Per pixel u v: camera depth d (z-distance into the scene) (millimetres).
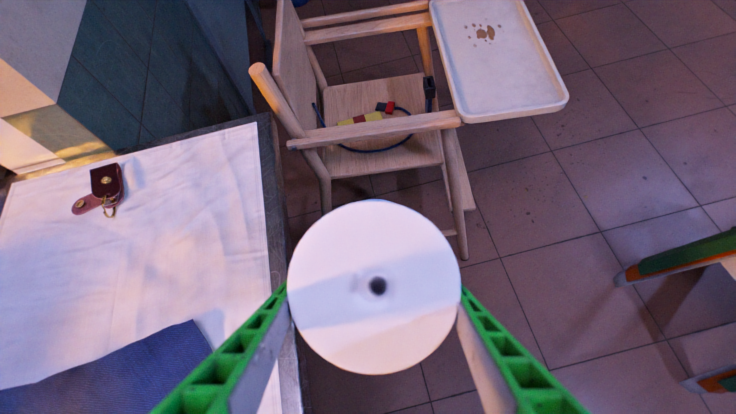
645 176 1456
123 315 415
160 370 373
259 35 2035
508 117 746
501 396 102
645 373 1133
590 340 1195
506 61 819
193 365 374
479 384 123
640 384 1120
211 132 540
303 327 155
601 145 1549
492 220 1439
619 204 1411
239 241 444
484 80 799
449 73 803
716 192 1390
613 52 1799
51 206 504
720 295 1216
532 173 1521
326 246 155
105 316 416
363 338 155
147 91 694
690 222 1346
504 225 1423
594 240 1354
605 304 1243
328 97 1097
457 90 793
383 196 1549
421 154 957
